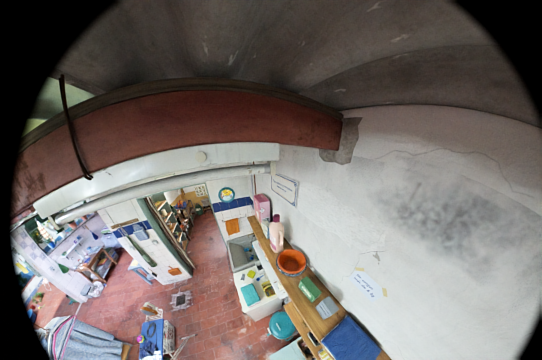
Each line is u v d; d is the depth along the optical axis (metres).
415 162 0.169
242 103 0.155
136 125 0.084
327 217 0.473
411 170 0.181
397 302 0.242
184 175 0.182
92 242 1.124
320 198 0.484
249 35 0.063
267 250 0.822
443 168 0.121
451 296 0.109
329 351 0.296
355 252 0.381
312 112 0.225
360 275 0.370
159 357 0.410
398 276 0.244
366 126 0.238
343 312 0.453
